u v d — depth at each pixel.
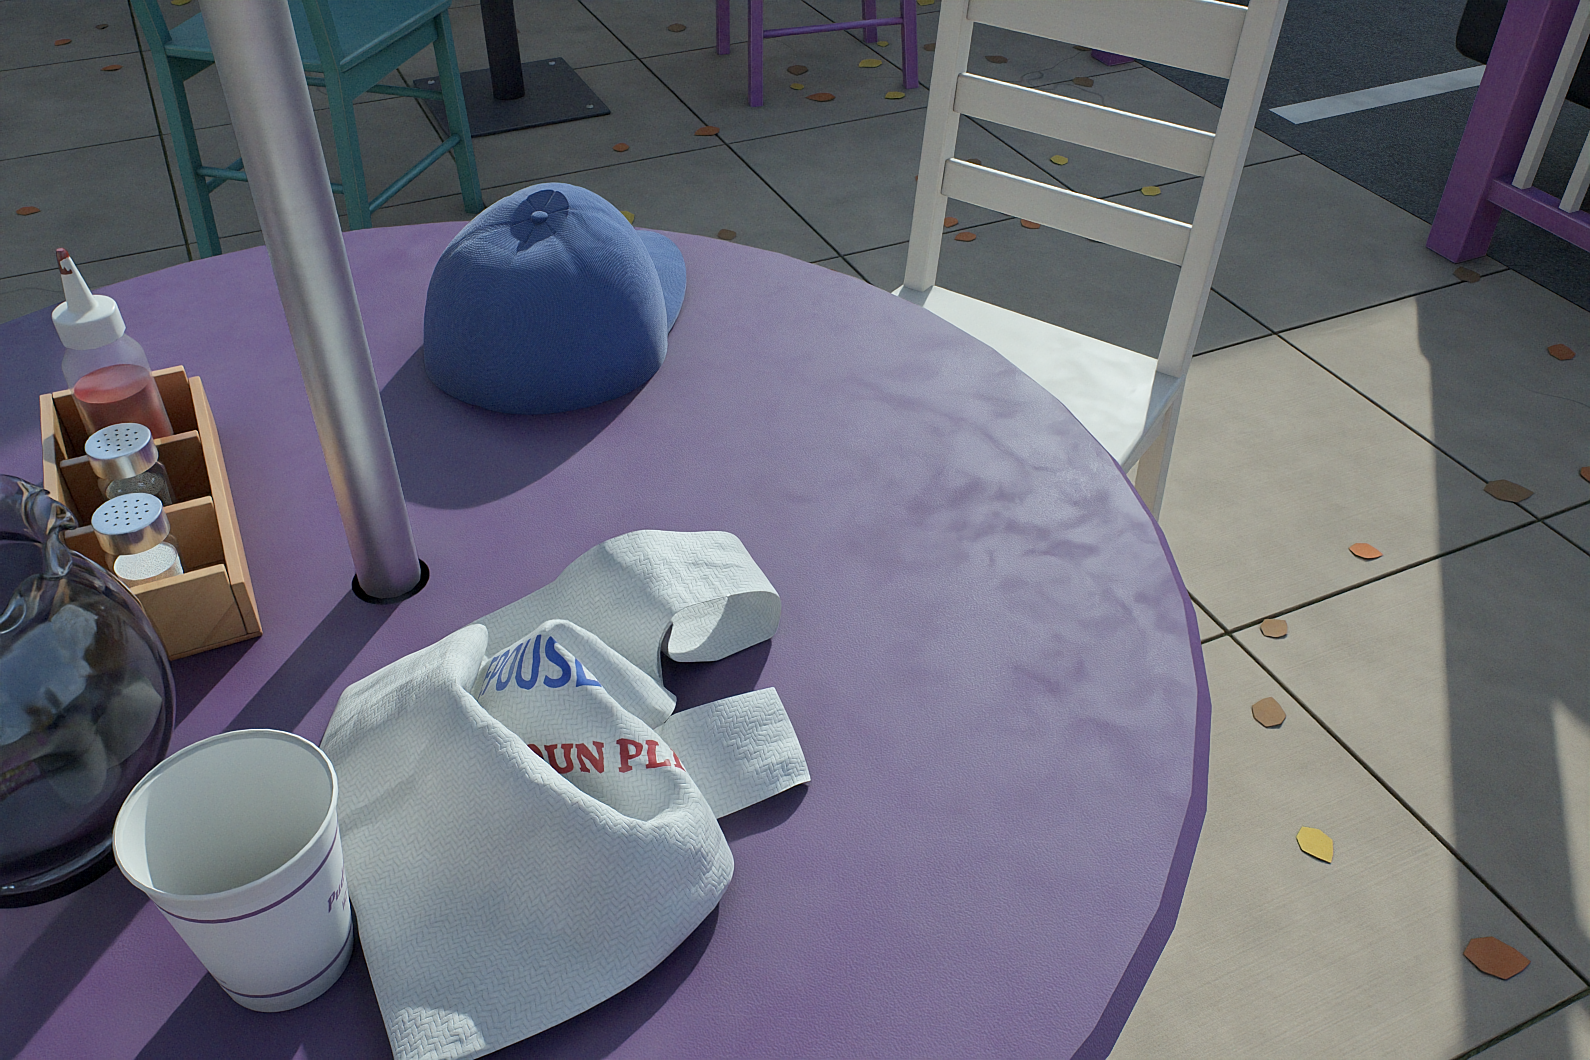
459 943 0.615
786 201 2.909
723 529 0.874
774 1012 0.607
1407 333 2.486
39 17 3.804
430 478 0.915
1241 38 1.341
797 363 1.030
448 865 0.646
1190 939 1.484
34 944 0.633
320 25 2.239
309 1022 0.602
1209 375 2.373
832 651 0.786
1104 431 1.451
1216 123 3.240
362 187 2.434
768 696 0.721
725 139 3.160
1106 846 0.678
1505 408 2.295
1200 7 1.359
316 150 0.651
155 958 0.627
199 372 1.018
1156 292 2.602
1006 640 0.794
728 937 0.637
